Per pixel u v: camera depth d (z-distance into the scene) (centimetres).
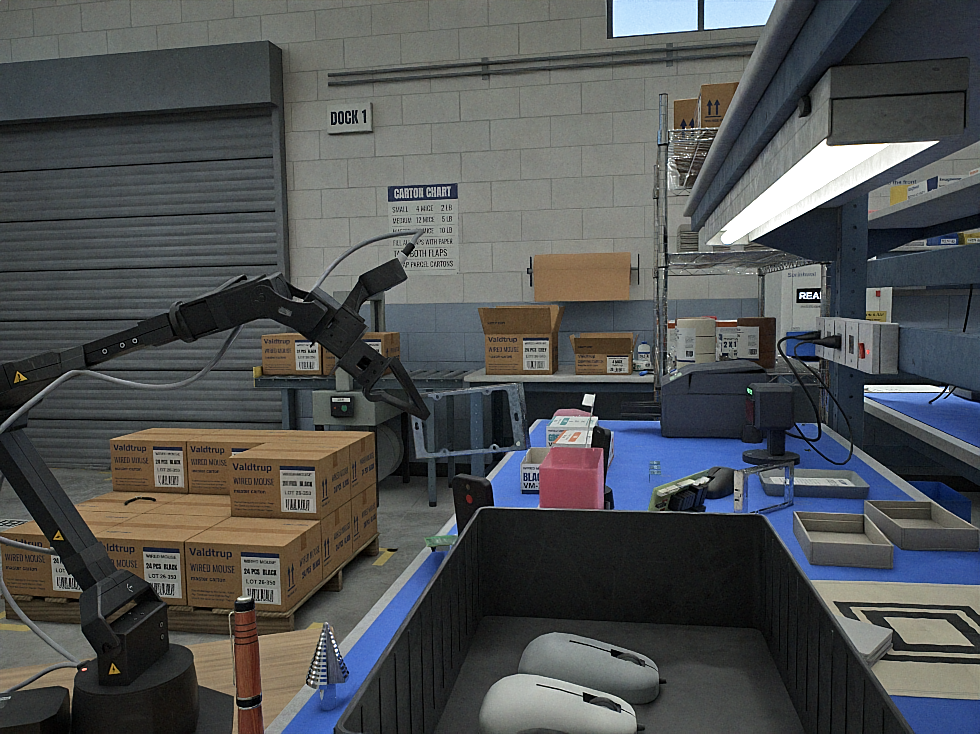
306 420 562.4
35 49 579.4
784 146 75.3
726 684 64.6
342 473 337.3
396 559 373.0
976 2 56.5
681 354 227.6
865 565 94.8
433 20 520.9
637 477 144.5
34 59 580.3
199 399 570.6
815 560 96.0
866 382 487.7
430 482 466.9
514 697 56.0
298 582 294.3
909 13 58.5
